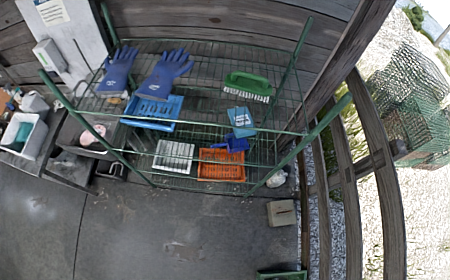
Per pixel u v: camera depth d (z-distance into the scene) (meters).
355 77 1.016
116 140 1.040
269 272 1.305
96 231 1.406
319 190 1.341
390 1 0.506
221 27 0.808
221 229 1.570
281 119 1.463
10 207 1.256
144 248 1.407
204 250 1.462
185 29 0.825
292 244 1.532
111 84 0.594
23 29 0.658
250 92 0.605
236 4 0.697
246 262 1.433
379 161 0.772
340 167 1.119
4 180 1.388
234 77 0.593
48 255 1.149
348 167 1.033
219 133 1.749
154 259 1.370
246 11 0.724
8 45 0.724
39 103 0.921
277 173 1.630
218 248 1.482
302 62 0.945
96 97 1.057
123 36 0.849
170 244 1.457
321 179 1.340
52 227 1.313
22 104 0.806
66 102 0.509
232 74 0.589
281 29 0.785
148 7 0.710
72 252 1.244
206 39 0.875
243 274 1.375
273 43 0.863
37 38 0.621
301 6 0.664
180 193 1.701
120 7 0.694
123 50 0.686
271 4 0.680
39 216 1.328
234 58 0.975
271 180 1.664
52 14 0.527
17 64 0.912
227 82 0.604
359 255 0.743
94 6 0.574
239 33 0.831
